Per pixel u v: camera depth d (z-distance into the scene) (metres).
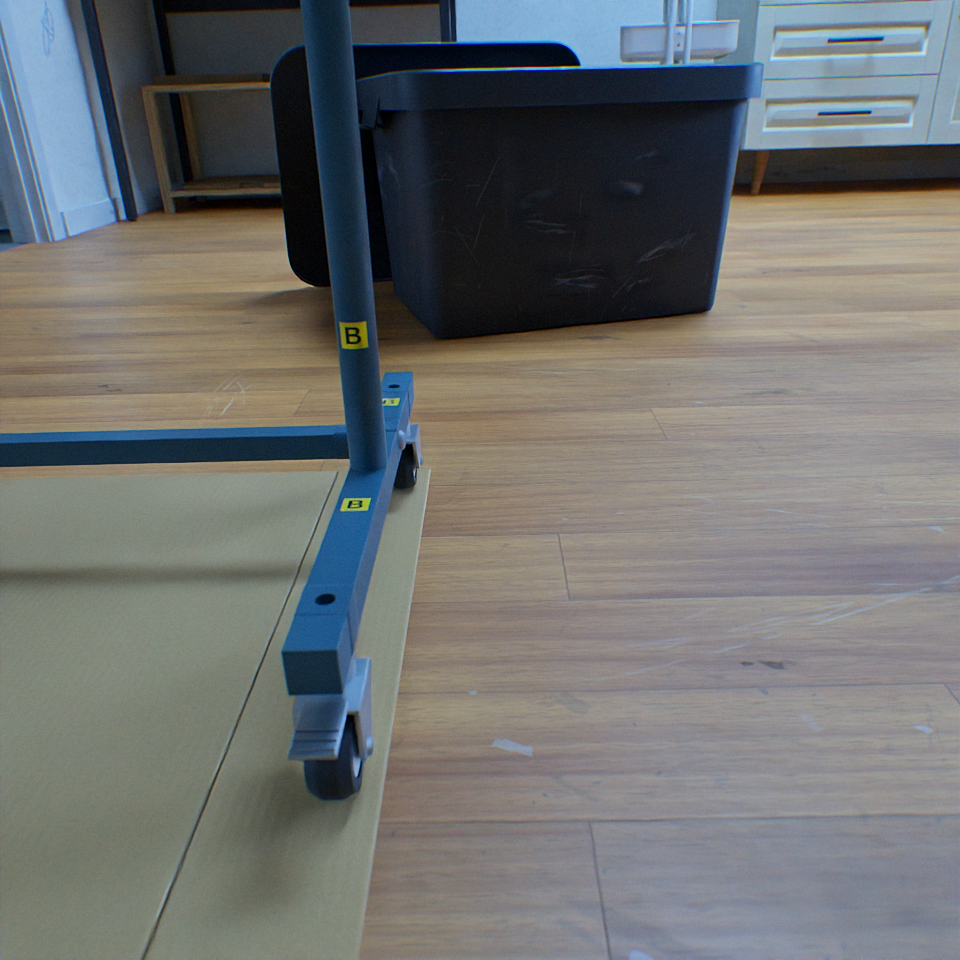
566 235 1.171
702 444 0.813
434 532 0.662
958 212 2.265
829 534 0.641
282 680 0.490
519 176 1.112
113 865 0.373
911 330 1.174
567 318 1.233
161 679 0.494
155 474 0.784
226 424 0.904
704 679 0.486
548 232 1.161
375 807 0.400
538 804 0.403
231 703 0.473
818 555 0.612
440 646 0.523
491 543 0.643
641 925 0.343
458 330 1.190
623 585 0.582
